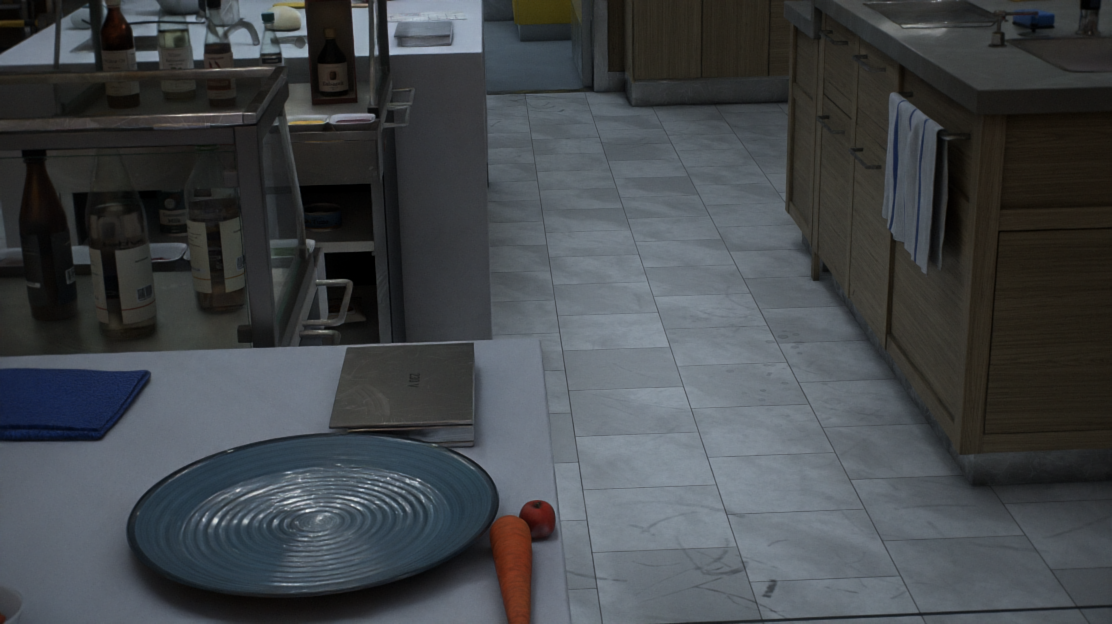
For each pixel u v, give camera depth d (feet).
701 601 9.874
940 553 10.418
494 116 24.211
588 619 9.690
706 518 10.975
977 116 10.430
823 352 14.073
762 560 10.373
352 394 4.914
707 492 11.373
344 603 3.845
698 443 12.210
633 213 18.677
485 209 12.019
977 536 10.638
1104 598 9.812
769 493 11.337
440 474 4.432
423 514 4.237
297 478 4.477
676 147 21.950
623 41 25.664
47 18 22.786
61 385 5.165
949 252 11.339
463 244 12.101
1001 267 10.676
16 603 3.703
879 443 12.143
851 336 14.458
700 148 21.862
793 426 12.492
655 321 14.962
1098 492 11.248
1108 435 11.134
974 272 10.672
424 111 11.751
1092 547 10.456
